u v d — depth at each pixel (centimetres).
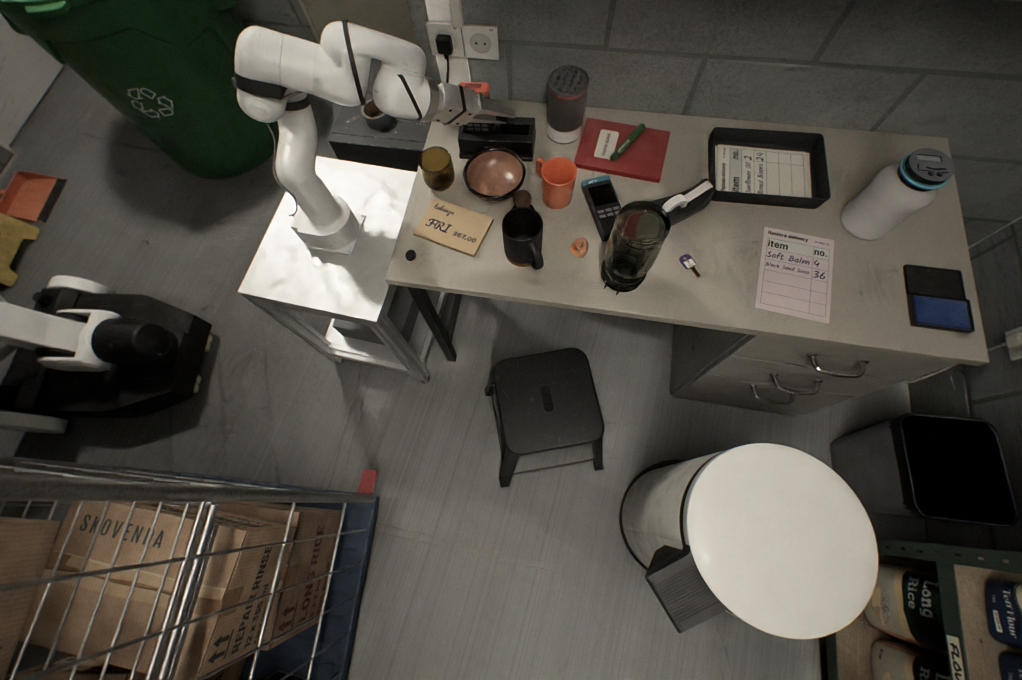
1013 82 97.2
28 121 235.9
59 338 151.3
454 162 117.7
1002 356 130.5
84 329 152.2
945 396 147.1
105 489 52.3
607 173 113.6
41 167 224.5
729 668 137.6
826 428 159.9
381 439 168.0
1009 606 89.2
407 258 106.6
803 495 89.4
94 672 101.7
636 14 97.9
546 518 155.2
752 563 85.8
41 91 239.7
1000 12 86.0
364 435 168.9
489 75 118.7
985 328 137.0
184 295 194.3
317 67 75.8
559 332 178.3
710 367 128.5
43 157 226.8
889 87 102.8
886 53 96.4
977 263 142.9
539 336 178.2
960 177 122.1
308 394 175.7
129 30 148.9
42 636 90.0
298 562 117.3
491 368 174.9
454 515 157.3
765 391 137.4
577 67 105.6
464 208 111.4
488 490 159.5
